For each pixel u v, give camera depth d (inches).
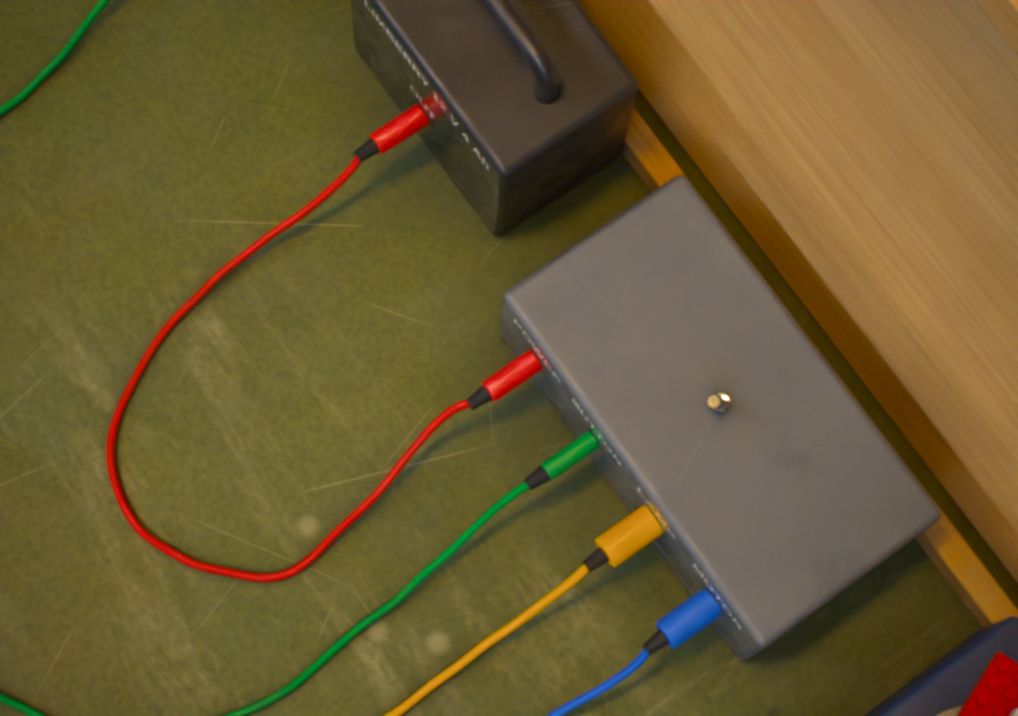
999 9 22.77
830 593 34.00
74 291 37.48
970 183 33.93
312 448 36.93
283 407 37.09
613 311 35.04
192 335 37.36
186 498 36.61
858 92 34.89
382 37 35.96
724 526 34.19
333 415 37.09
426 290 37.74
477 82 34.72
